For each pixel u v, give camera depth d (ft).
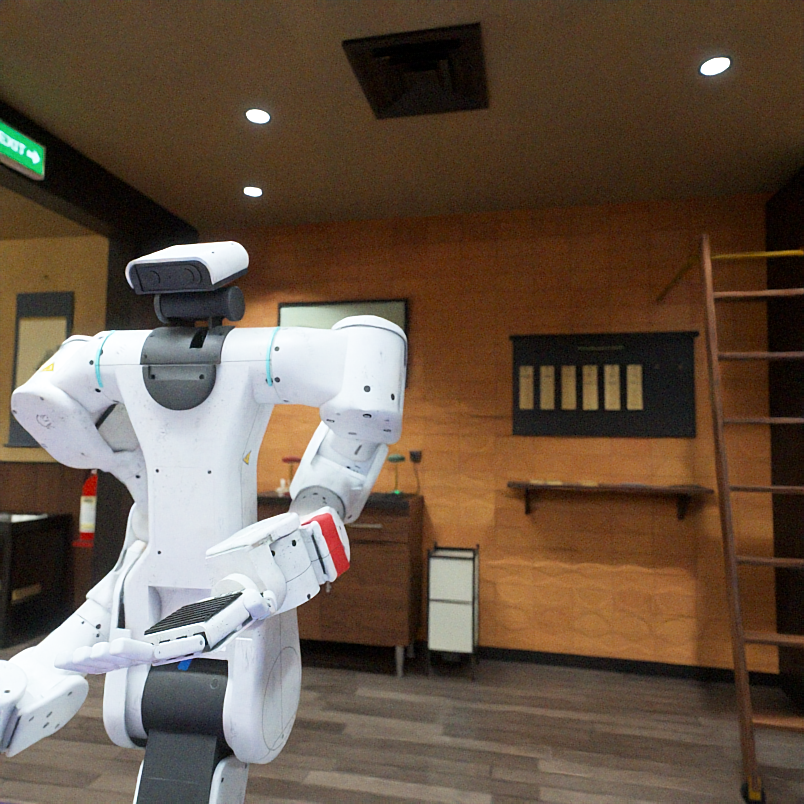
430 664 10.300
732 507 9.955
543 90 7.362
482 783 6.739
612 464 10.381
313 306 11.692
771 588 9.760
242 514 2.684
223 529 2.544
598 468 10.424
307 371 2.468
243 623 1.902
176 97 7.652
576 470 10.496
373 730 7.916
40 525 11.602
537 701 8.901
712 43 6.515
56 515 12.018
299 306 11.752
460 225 11.232
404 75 6.974
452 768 7.032
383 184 10.040
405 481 11.101
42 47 6.774
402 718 8.272
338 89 7.401
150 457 2.584
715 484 10.031
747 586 9.831
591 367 10.447
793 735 8.080
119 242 10.425
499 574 10.638
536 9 6.028
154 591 2.662
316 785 6.654
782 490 7.058
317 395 2.498
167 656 1.588
